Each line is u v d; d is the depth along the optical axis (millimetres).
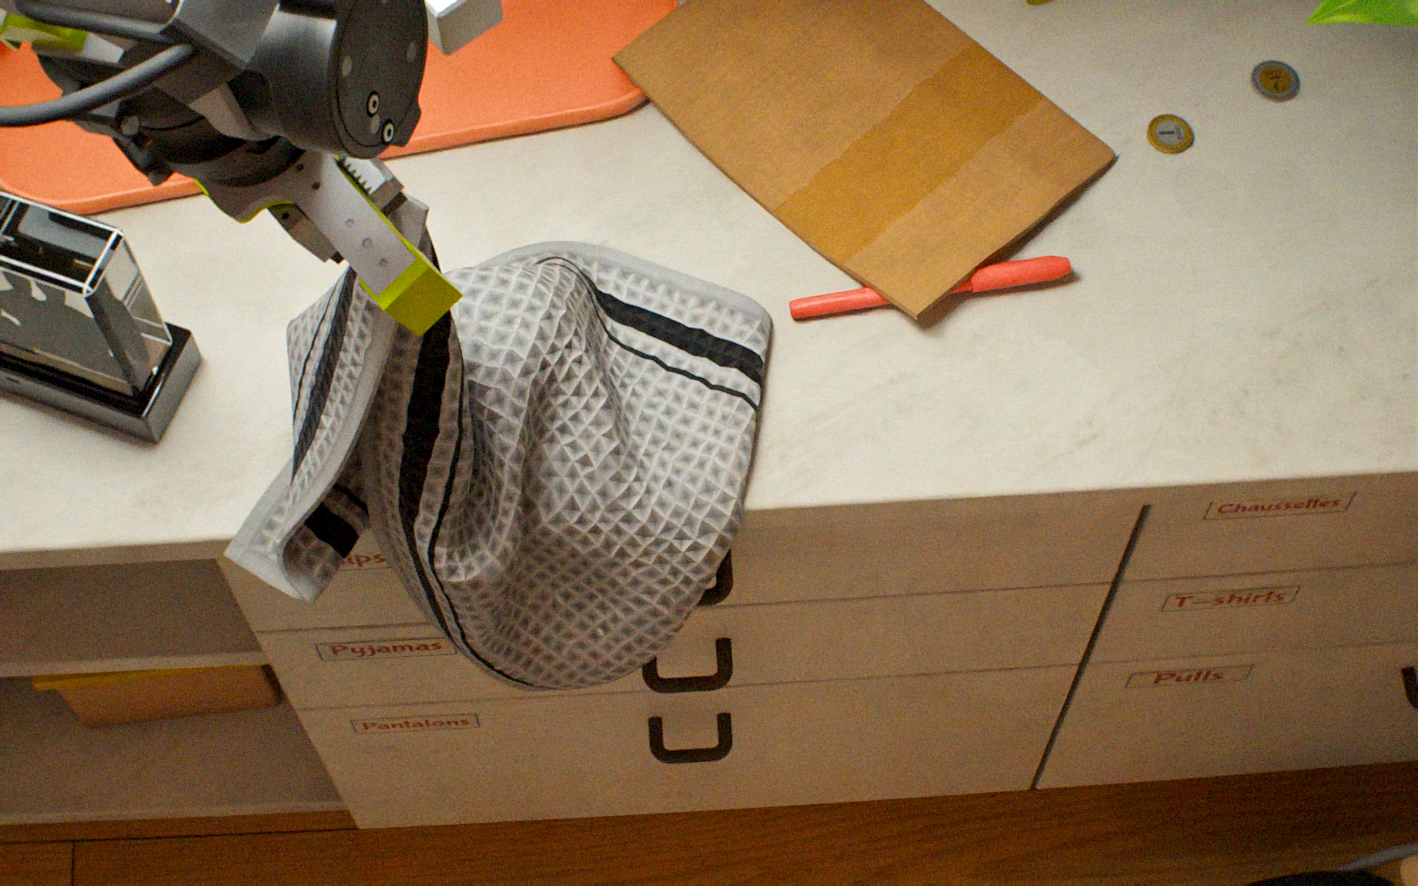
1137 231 1082
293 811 1496
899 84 1110
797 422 1038
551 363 989
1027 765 1430
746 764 1391
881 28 1126
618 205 1090
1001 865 1557
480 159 1102
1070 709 1336
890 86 1111
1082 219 1085
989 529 1085
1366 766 1585
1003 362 1051
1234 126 1108
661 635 1056
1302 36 1133
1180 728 1383
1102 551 1118
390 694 1242
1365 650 1278
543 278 1004
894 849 1563
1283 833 1564
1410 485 1041
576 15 1136
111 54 668
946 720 1339
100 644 1262
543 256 1063
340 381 936
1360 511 1094
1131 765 1446
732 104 1104
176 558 1031
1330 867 1553
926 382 1046
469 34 741
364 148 671
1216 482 1025
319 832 1571
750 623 1177
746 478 1018
